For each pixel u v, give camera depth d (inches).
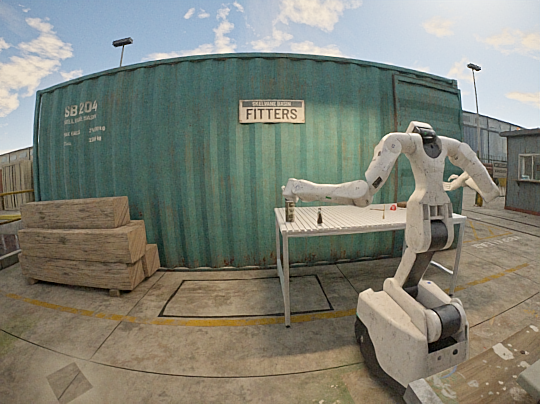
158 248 93.65
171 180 90.80
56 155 78.74
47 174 79.55
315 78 92.95
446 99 98.81
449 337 33.50
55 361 30.90
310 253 102.17
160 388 34.39
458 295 66.33
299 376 41.43
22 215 61.88
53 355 32.41
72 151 80.74
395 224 58.63
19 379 20.31
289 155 95.41
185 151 88.88
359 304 48.60
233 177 93.15
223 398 34.71
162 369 39.78
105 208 68.97
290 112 92.42
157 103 84.16
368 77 95.86
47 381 24.54
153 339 49.29
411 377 31.18
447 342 33.65
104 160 84.21
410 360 32.43
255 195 95.65
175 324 57.07
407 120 97.82
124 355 41.18
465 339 32.41
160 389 34.13
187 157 89.62
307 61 90.45
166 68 82.69
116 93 80.21
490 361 10.51
